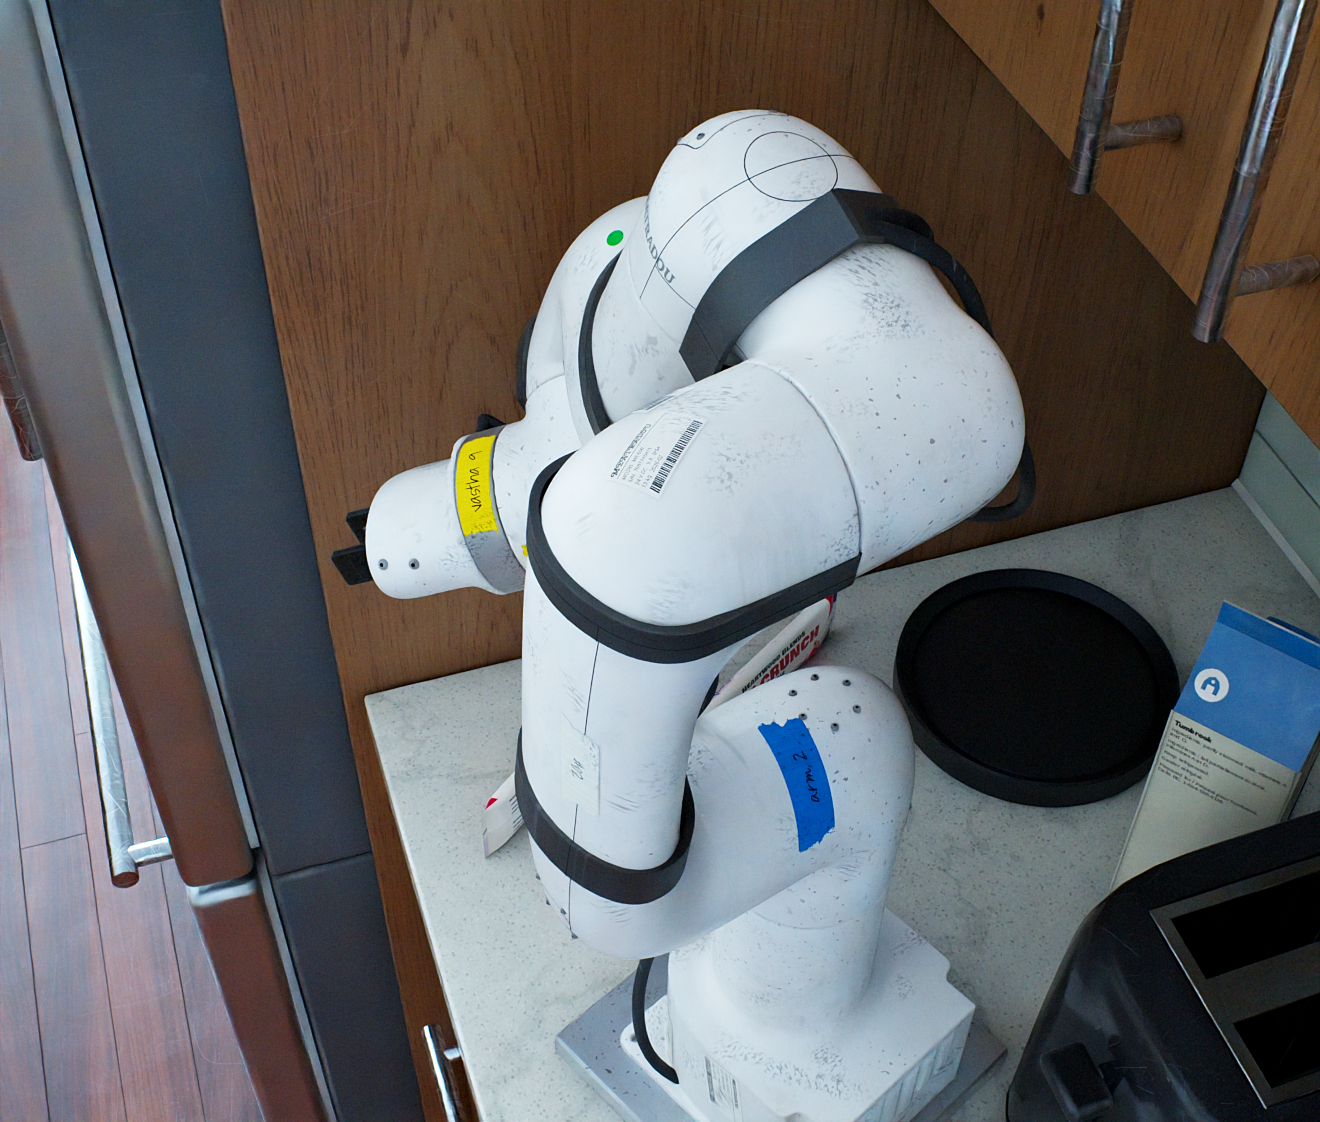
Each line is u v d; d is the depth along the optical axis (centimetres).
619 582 52.5
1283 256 60.9
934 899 101.0
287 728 115.6
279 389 96.2
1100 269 106.2
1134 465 120.7
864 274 56.8
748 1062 83.5
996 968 97.9
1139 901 78.5
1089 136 63.8
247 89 79.6
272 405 96.8
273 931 132.3
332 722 116.7
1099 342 110.7
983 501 58.7
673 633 52.6
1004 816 105.1
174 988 198.7
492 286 92.2
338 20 78.8
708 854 68.1
